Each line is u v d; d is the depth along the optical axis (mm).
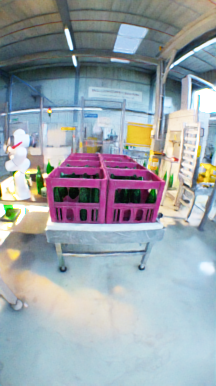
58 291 1010
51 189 840
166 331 653
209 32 1457
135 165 1426
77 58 5058
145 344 576
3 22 1314
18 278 1051
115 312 863
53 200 871
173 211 2458
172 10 1232
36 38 3143
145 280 1159
